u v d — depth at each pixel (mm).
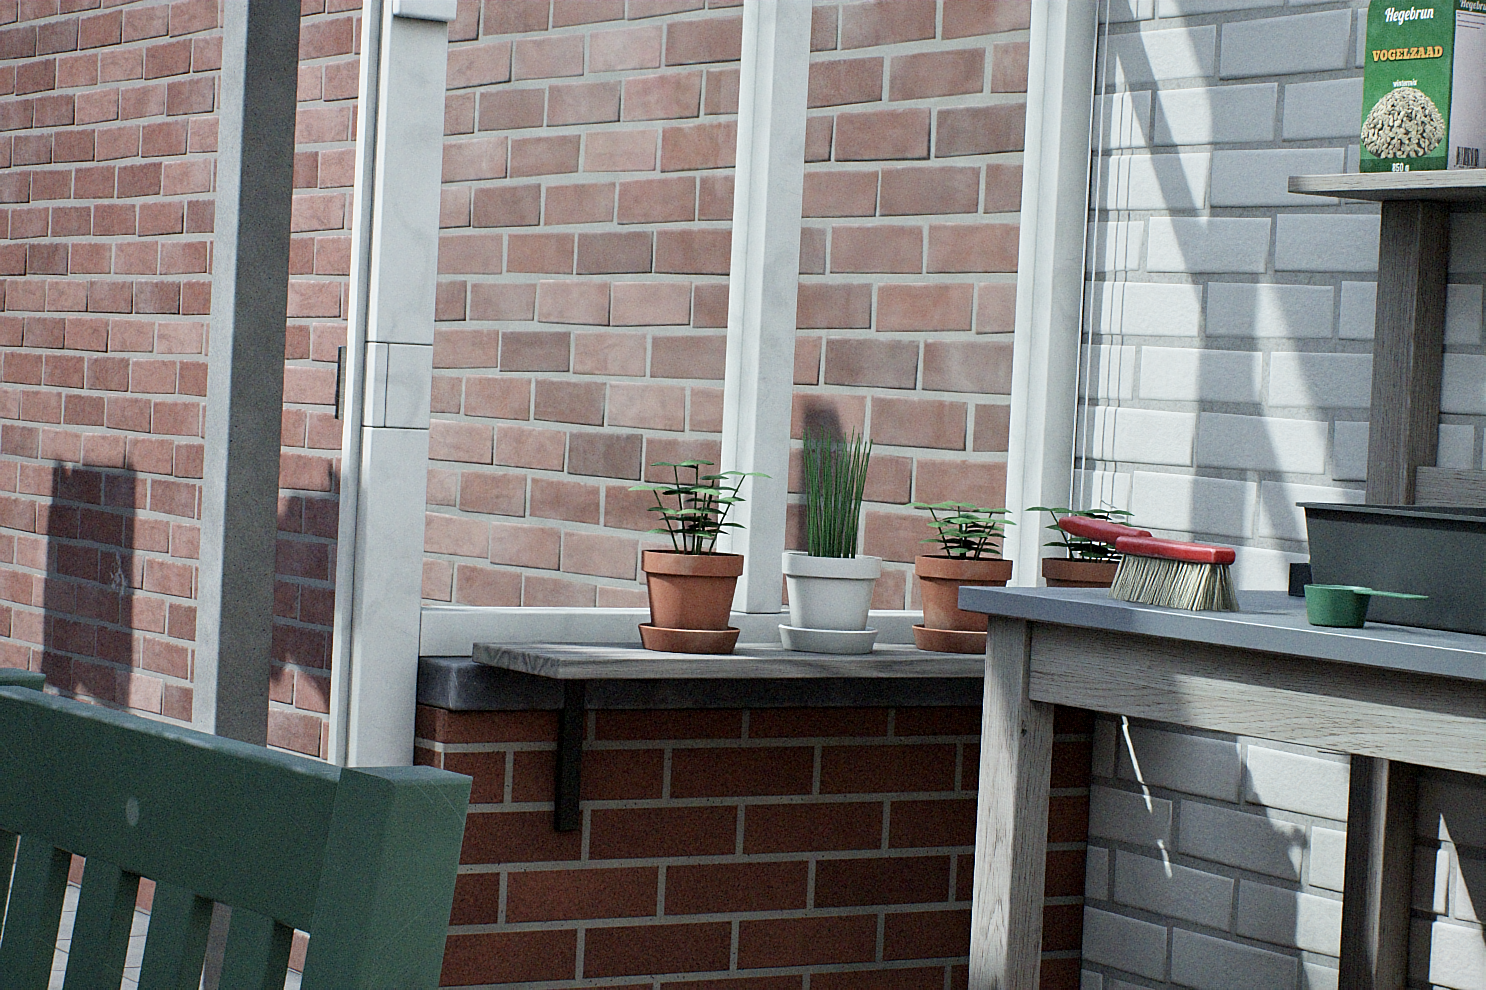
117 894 1617
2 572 7160
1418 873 3664
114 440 6677
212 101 6331
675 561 3623
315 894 1457
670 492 3661
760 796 3871
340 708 3681
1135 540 3302
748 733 3858
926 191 4446
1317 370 3819
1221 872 3934
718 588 3639
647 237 5024
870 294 4547
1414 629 3083
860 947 3957
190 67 6425
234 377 4583
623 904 3781
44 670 6950
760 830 3873
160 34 6540
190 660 6356
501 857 3694
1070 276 4152
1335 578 3191
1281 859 3847
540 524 5274
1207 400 3973
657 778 3796
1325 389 3807
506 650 3582
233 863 1521
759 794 3870
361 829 1412
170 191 6482
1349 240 3779
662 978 3813
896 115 4504
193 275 6389
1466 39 3504
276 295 4610
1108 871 4104
